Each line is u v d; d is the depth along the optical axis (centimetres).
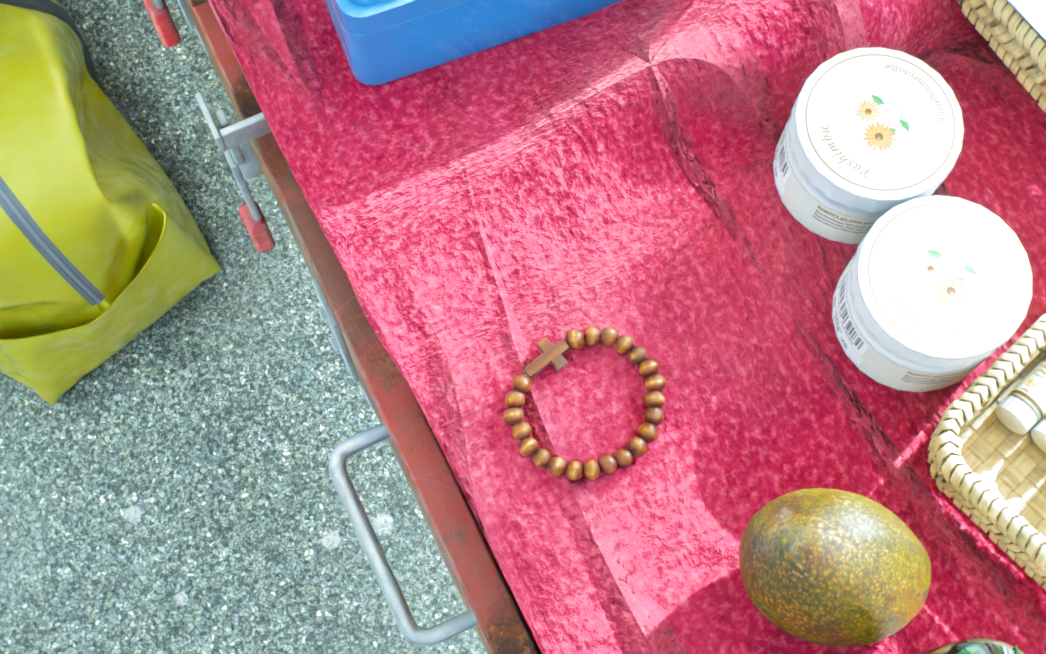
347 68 80.3
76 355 150.9
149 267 145.2
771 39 75.1
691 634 71.2
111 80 168.9
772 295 76.5
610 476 73.5
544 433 74.2
